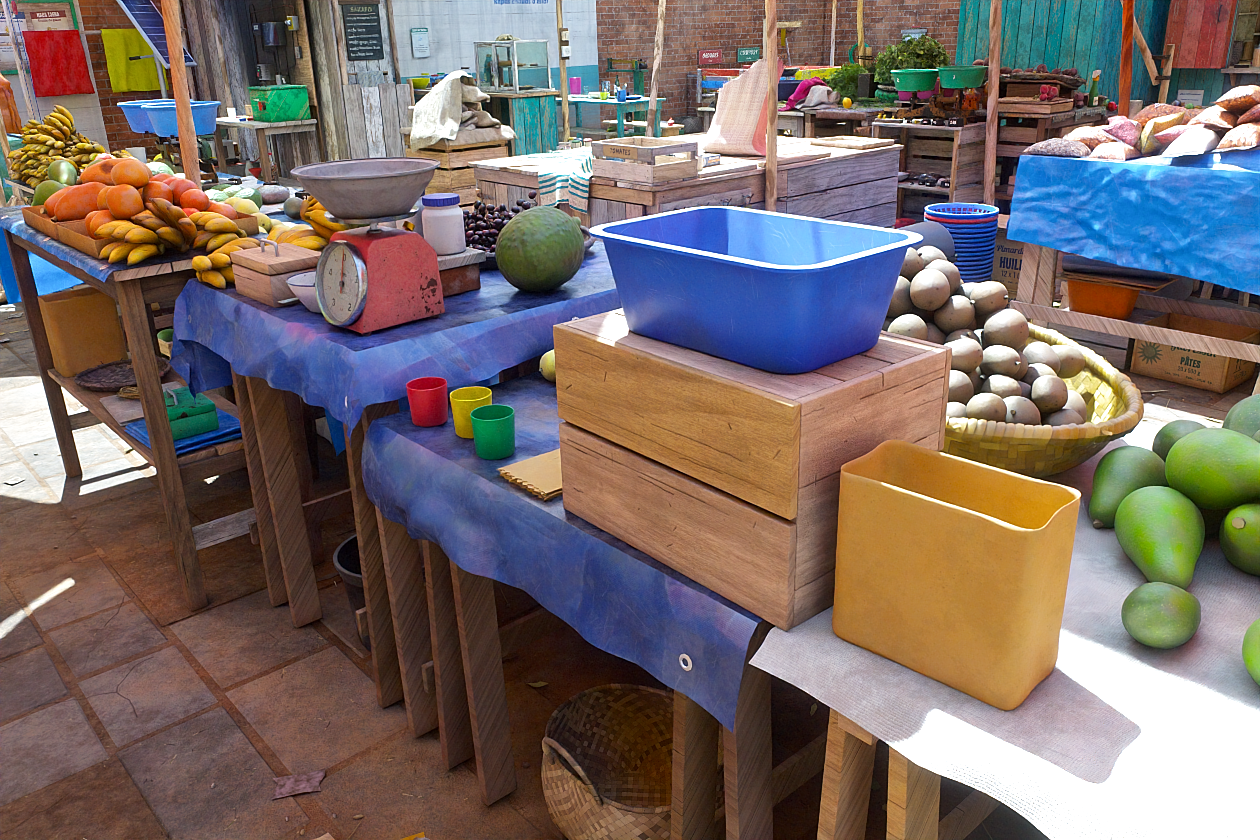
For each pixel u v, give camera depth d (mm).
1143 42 6918
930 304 1491
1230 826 830
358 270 1781
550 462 1541
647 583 1252
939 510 962
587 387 1293
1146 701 982
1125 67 4939
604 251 2464
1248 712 963
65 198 2654
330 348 1806
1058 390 1423
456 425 1673
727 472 1121
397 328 1877
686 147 4323
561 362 1326
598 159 4473
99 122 9225
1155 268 3753
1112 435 1344
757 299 1072
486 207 2445
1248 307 4505
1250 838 817
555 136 9037
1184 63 8603
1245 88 3581
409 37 11021
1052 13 8434
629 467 1266
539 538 1413
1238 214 3514
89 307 3210
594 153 4482
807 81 7215
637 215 4372
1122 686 1005
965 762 935
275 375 1917
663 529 1243
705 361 1157
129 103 4539
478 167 5185
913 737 971
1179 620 1023
